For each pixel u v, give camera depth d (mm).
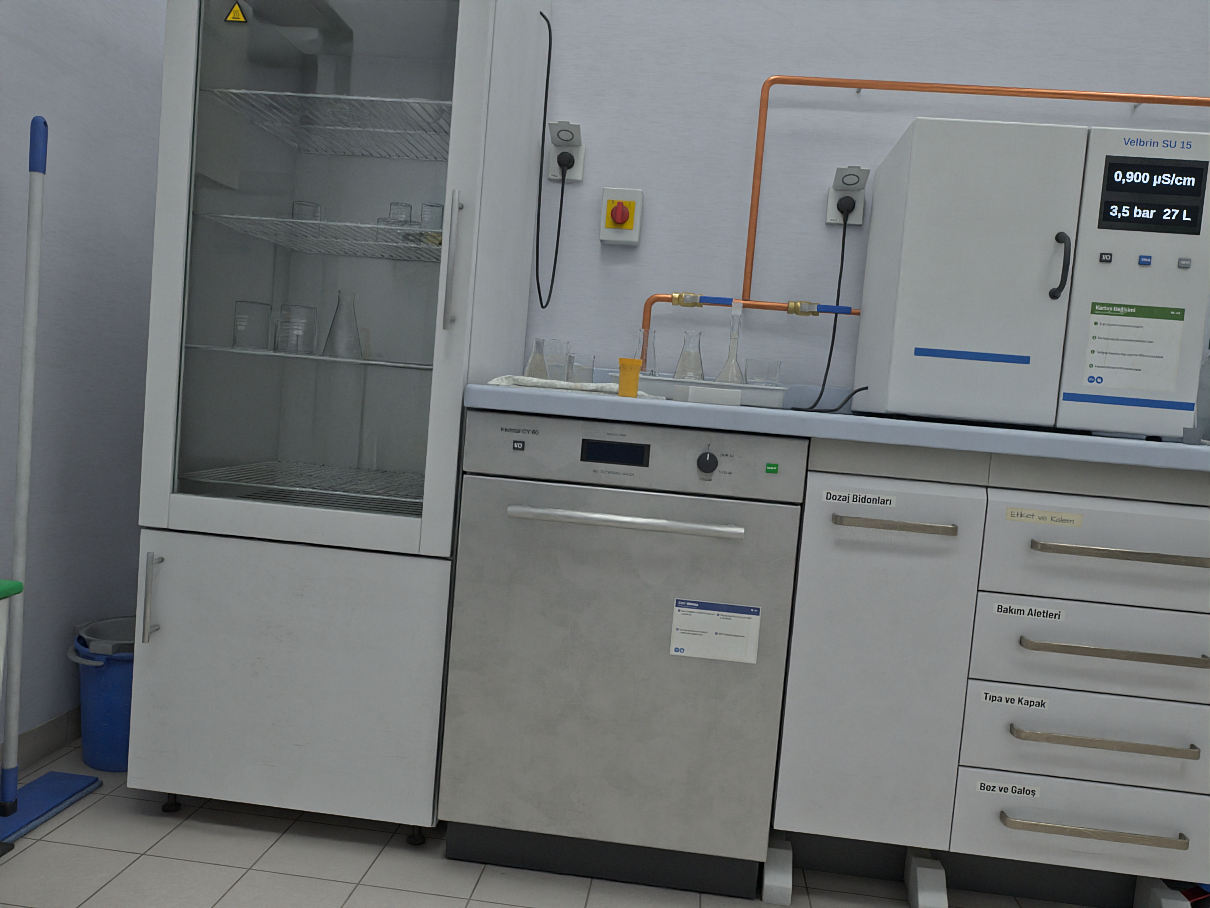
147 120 2260
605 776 1700
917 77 2157
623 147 2232
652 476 1663
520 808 1719
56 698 2119
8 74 1812
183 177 1742
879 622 1639
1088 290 1724
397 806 1775
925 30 2150
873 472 1634
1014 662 1620
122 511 2301
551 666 1700
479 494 1696
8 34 1803
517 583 1698
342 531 1748
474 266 1715
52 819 1824
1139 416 1727
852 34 2166
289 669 1782
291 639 1779
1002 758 1630
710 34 2198
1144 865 1616
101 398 2181
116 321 2211
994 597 1617
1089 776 1617
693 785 1685
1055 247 1726
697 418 1617
